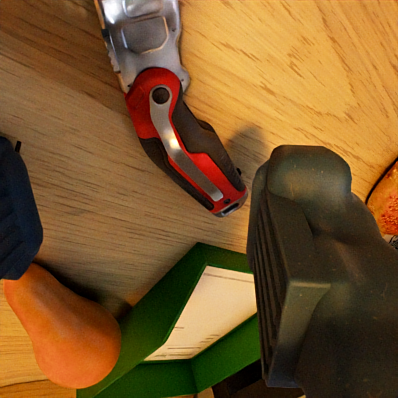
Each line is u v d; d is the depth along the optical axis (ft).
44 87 0.420
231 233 0.809
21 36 0.367
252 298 1.115
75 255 0.696
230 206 0.651
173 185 0.625
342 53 0.511
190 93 0.490
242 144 0.597
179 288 0.793
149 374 1.306
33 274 0.614
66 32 0.379
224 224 0.771
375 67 0.550
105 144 0.514
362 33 0.493
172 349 1.274
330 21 0.464
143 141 0.459
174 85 0.405
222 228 0.781
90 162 0.531
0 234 0.235
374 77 0.567
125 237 0.700
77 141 0.495
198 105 0.510
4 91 0.406
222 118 0.541
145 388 1.248
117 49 0.372
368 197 0.872
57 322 0.644
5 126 0.442
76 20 0.372
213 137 0.491
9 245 0.243
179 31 0.377
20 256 0.261
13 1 0.342
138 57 0.386
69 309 0.670
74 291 0.799
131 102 0.411
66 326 0.657
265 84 0.516
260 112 0.555
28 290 0.598
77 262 0.716
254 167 0.653
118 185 0.585
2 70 0.387
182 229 0.738
